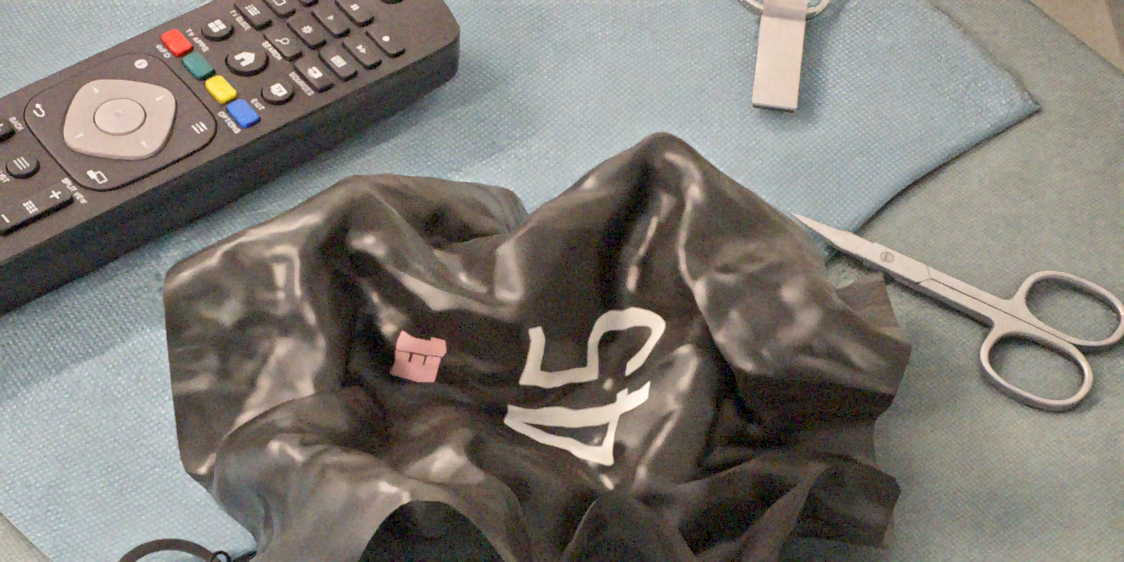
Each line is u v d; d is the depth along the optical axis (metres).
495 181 0.698
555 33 0.734
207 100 0.683
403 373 0.639
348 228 0.627
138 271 0.677
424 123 0.710
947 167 0.705
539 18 0.737
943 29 0.736
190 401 0.630
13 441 0.640
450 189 0.653
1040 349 0.665
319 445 0.589
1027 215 0.694
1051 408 0.651
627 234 0.637
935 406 0.653
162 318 0.667
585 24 0.737
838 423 0.634
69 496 0.630
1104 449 0.645
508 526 0.574
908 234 0.689
